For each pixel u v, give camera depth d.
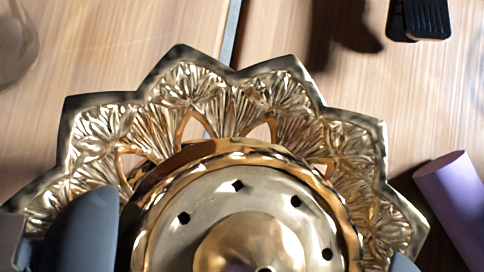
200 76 0.155
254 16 0.231
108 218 0.099
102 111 0.147
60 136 0.142
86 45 0.217
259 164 0.112
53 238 0.100
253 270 0.092
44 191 0.140
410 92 0.238
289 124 0.163
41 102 0.210
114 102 0.148
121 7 0.222
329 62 0.234
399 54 0.240
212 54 0.225
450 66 0.243
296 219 0.111
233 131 0.164
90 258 0.094
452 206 0.211
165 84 0.152
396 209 0.161
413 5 0.208
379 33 0.240
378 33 0.240
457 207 0.210
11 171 0.204
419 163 0.233
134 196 0.120
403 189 0.230
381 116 0.234
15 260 0.091
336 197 0.111
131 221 0.117
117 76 0.217
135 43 0.220
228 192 0.110
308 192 0.113
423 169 0.223
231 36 1.007
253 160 0.111
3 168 0.204
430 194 0.216
